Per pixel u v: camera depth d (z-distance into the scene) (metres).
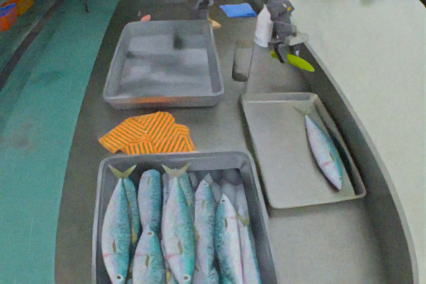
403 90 0.561
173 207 0.606
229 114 0.918
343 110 0.816
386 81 0.623
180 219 0.583
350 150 0.794
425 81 0.473
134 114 0.907
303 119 0.911
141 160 0.727
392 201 0.596
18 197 1.592
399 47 0.539
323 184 0.753
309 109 0.935
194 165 0.751
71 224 0.658
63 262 0.591
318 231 0.667
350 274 0.587
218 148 0.828
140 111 0.916
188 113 0.915
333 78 0.881
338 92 0.835
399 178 0.601
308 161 0.802
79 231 0.648
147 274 0.501
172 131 0.858
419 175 0.523
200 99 0.873
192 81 1.017
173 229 0.566
